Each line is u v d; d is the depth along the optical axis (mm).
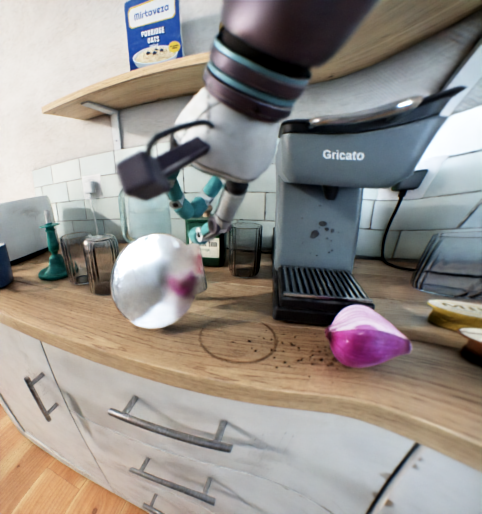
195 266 330
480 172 370
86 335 321
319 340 253
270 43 75
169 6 412
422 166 386
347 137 194
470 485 164
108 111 630
